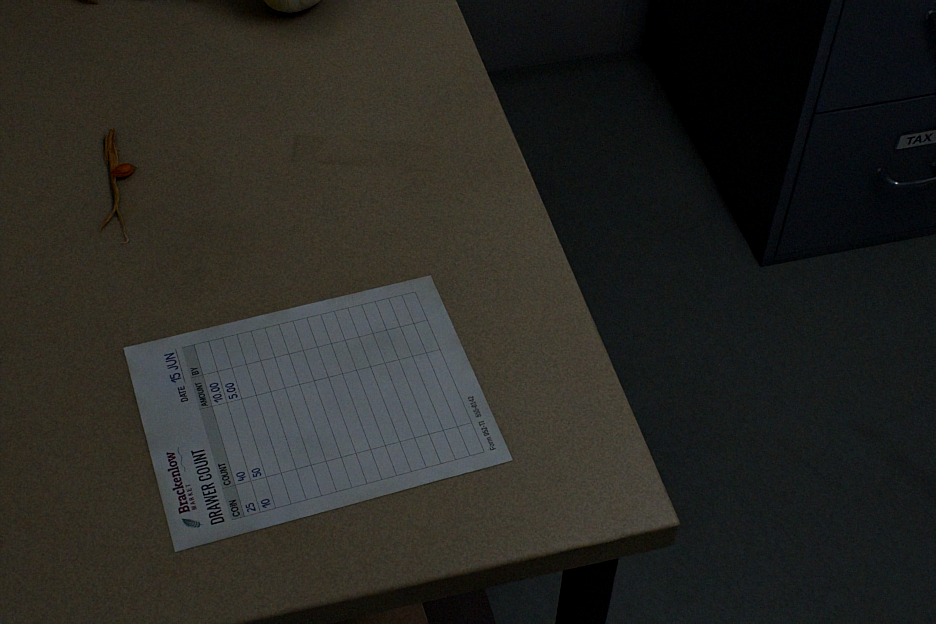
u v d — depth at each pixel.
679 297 2.530
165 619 1.093
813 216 2.515
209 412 1.220
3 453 1.186
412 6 1.590
